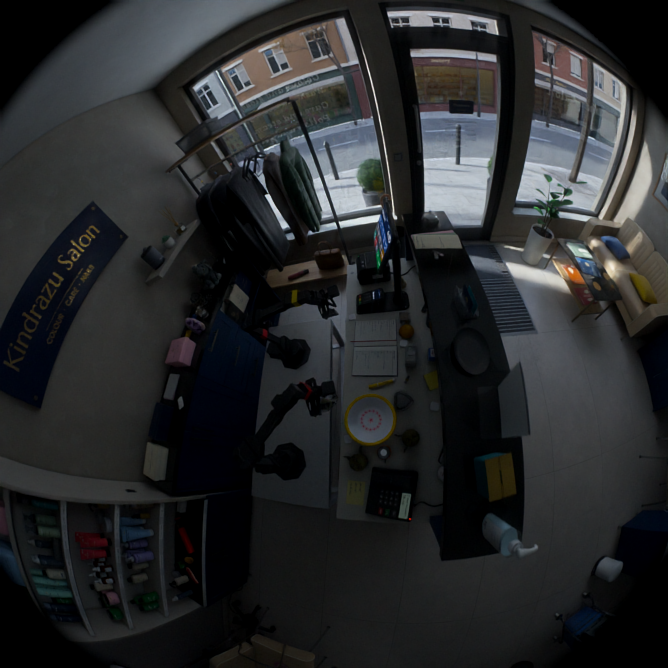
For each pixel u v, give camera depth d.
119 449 0.765
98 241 0.689
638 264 0.688
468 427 0.472
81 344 0.651
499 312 1.595
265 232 1.680
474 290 0.648
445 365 0.571
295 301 0.870
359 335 1.058
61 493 0.278
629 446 0.546
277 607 0.897
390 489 0.667
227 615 0.839
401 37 0.487
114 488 0.585
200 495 0.978
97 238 0.679
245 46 0.569
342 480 0.769
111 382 0.808
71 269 0.559
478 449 0.435
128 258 0.921
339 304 2.171
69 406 0.541
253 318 0.961
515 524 0.297
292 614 0.845
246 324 0.959
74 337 0.613
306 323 1.418
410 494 0.622
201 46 0.437
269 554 1.191
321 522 1.263
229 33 0.412
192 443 1.029
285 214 1.435
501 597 0.515
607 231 0.967
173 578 0.671
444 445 0.485
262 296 2.217
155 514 0.706
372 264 1.097
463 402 0.506
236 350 1.540
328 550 1.134
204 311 1.282
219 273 1.469
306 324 1.414
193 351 1.200
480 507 0.360
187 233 1.191
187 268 1.412
